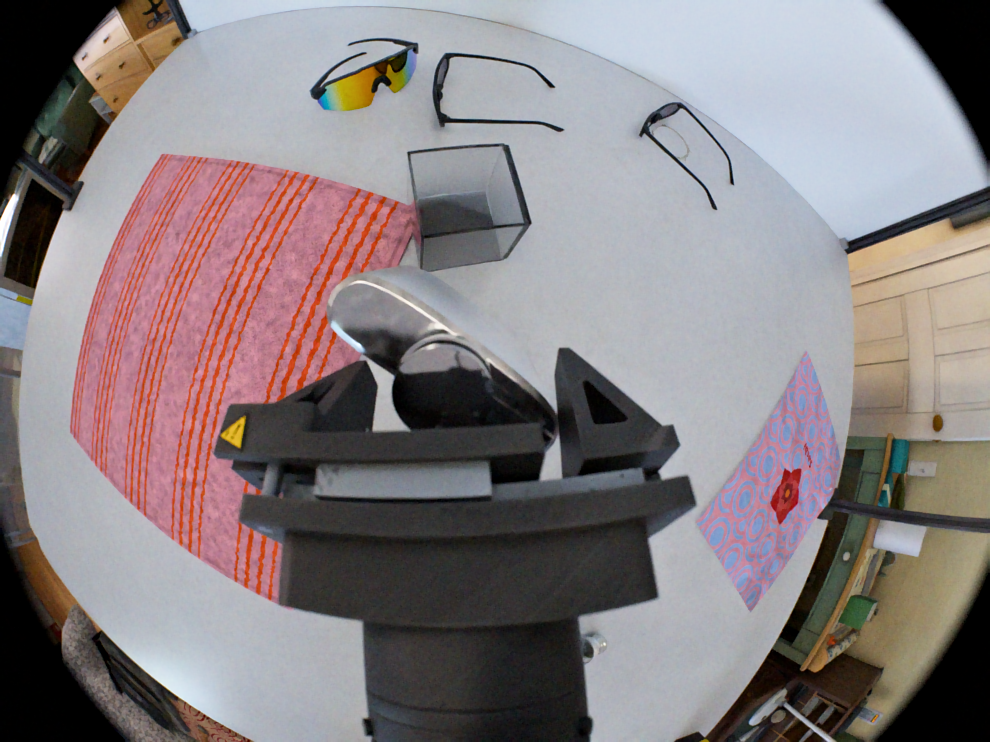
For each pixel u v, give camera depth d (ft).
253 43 0.891
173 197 0.800
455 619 0.175
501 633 0.179
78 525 0.543
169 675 0.551
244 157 0.884
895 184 0.763
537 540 0.209
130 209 0.740
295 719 0.708
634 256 1.108
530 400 0.438
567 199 1.081
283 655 0.766
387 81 0.915
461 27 1.093
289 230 0.896
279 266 0.884
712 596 1.081
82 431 0.626
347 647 0.825
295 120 0.929
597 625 0.983
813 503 1.235
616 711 0.964
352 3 0.984
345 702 0.781
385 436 0.245
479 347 0.415
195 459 0.780
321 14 0.972
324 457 0.232
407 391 0.347
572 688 0.170
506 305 1.012
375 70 0.832
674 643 1.035
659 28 0.901
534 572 0.195
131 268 0.747
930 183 0.491
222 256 0.845
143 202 0.760
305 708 0.735
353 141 0.965
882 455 1.974
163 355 0.777
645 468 0.359
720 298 1.172
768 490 1.162
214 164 0.843
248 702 0.667
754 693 1.612
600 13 0.934
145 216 0.764
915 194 0.665
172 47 1.027
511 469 0.258
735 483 1.120
